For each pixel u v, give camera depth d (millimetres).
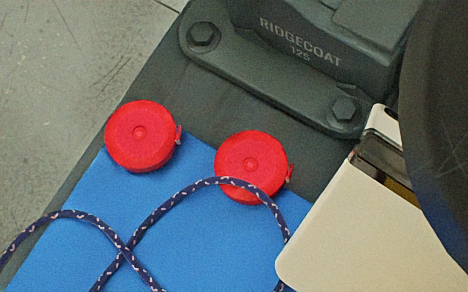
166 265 593
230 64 624
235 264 588
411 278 506
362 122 599
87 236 605
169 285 588
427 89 237
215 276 587
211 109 632
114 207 610
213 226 598
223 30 633
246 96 632
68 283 596
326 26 551
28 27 1702
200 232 598
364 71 569
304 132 619
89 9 1701
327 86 611
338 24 550
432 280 500
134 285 591
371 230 499
